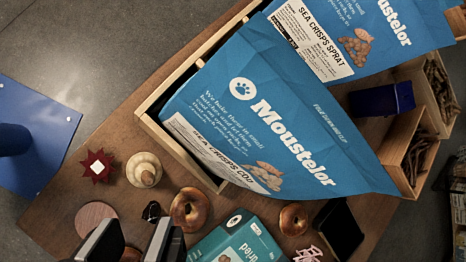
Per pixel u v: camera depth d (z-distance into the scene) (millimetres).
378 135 835
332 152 204
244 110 213
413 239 2184
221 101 217
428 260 2390
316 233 728
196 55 387
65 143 1051
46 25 1001
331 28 341
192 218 554
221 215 609
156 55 1221
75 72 1071
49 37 1011
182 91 237
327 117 175
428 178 2257
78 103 1082
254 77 183
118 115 516
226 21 607
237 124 230
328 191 245
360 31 319
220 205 608
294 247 697
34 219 444
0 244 918
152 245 101
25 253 969
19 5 934
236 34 162
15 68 952
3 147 723
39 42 993
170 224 121
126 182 524
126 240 523
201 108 239
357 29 319
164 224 117
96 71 1110
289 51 144
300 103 182
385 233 1960
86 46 1086
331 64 392
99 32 1107
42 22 991
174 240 110
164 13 1228
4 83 924
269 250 556
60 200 468
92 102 1108
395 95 610
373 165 182
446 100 880
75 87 1074
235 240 527
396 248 2054
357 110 749
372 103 688
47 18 1000
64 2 1027
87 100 1098
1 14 899
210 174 583
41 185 1005
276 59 159
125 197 523
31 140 983
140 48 1189
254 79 184
